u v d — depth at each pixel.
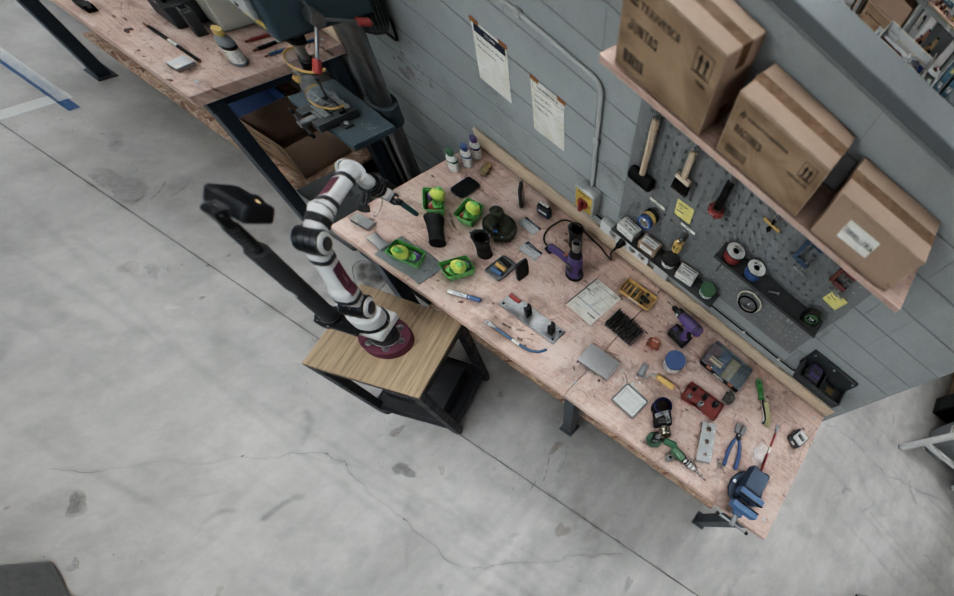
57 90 2.044
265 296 2.101
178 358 1.901
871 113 0.979
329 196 1.098
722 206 1.358
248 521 1.819
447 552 2.051
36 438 1.663
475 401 2.315
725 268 1.633
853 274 1.100
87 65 2.069
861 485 3.143
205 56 1.577
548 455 2.370
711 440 1.780
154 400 1.827
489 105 1.636
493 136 1.772
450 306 1.579
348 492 1.980
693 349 1.928
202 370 1.920
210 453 1.841
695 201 1.448
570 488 2.359
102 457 1.715
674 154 1.360
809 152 0.922
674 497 2.570
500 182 1.824
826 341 1.680
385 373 1.545
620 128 1.392
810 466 3.023
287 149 2.004
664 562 2.425
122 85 2.156
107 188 1.999
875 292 1.108
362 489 2.003
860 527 3.019
